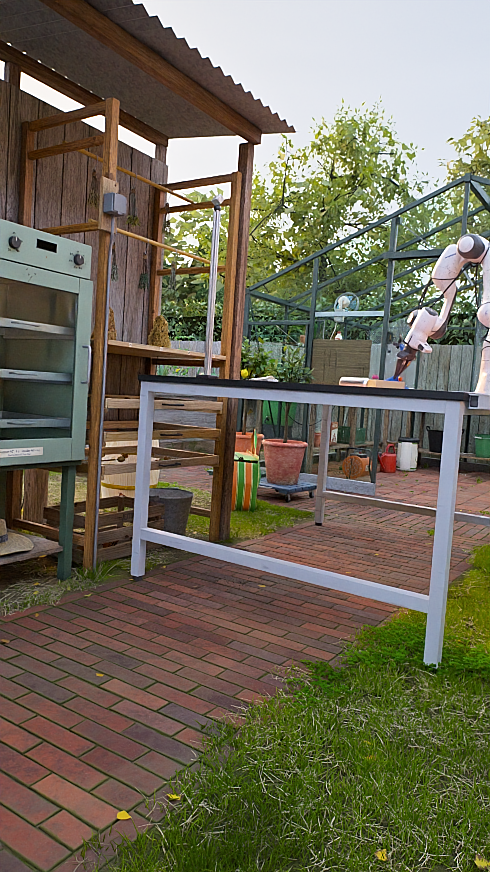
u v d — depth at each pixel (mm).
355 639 2101
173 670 1790
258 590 2557
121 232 2704
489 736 1529
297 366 4727
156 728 1483
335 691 1692
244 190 3223
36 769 1297
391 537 3699
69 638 1962
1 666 1746
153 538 2516
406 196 14897
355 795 1257
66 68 2893
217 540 3335
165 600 2367
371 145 14556
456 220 5555
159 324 3316
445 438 1844
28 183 2759
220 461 3291
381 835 1165
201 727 1492
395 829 1173
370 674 1838
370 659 1908
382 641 2058
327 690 1700
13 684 1648
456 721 1599
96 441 2542
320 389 2064
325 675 1820
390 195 16359
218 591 2513
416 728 1548
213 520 3313
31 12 2416
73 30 2457
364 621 2282
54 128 2899
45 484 3400
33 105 2794
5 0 2311
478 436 7136
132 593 2420
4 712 1510
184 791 1240
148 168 3435
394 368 8851
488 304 2607
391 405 1936
